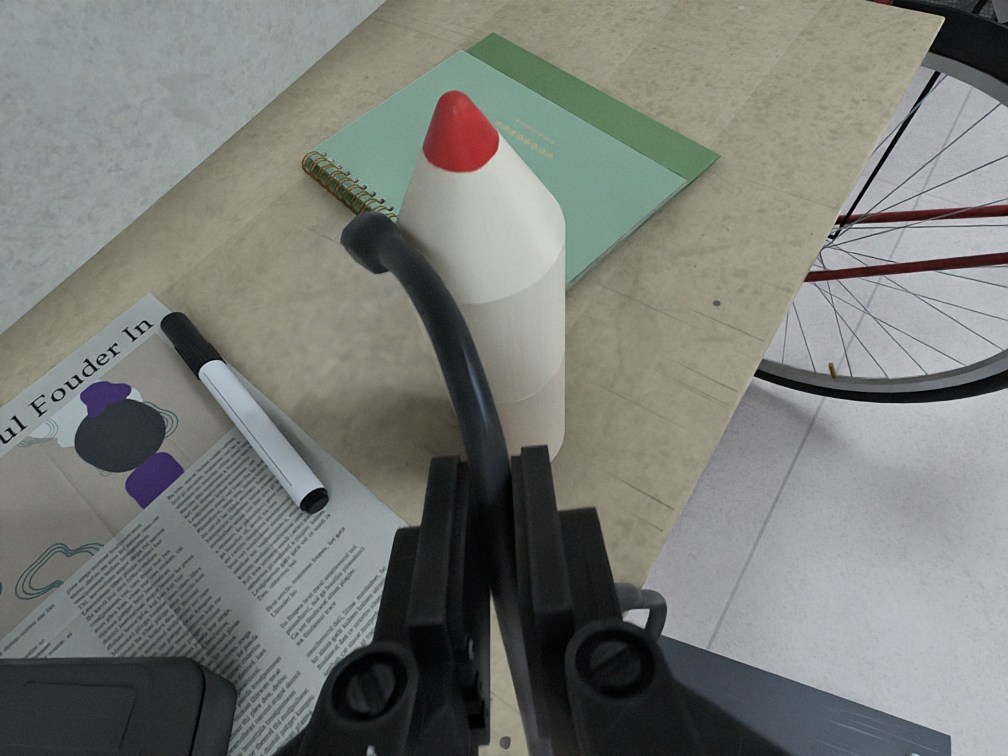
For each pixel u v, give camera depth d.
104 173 0.340
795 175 0.327
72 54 0.302
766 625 0.979
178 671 0.186
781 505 1.068
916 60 0.360
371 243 0.132
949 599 0.970
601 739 0.062
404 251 0.121
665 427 0.264
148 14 0.322
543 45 0.406
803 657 0.952
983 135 1.433
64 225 0.335
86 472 0.284
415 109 0.374
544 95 0.371
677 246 0.312
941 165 1.403
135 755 0.166
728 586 1.012
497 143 0.127
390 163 0.352
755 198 0.322
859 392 1.005
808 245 0.304
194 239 0.352
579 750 0.073
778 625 0.977
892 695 0.916
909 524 1.031
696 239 0.313
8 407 0.307
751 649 0.964
